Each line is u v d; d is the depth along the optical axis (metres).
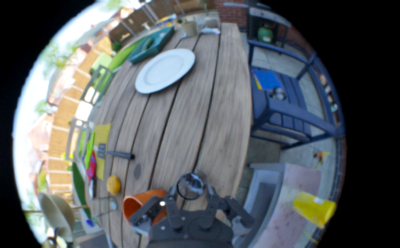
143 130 0.287
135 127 0.304
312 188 0.136
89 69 3.197
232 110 0.195
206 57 0.240
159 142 0.260
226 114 0.200
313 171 0.149
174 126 0.247
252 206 0.516
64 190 3.233
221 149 0.196
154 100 0.289
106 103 0.463
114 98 0.423
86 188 0.475
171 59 0.294
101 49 3.028
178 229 0.069
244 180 0.750
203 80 0.233
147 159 0.266
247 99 0.182
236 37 0.200
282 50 0.162
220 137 0.200
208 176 0.199
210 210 0.089
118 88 0.430
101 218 0.363
